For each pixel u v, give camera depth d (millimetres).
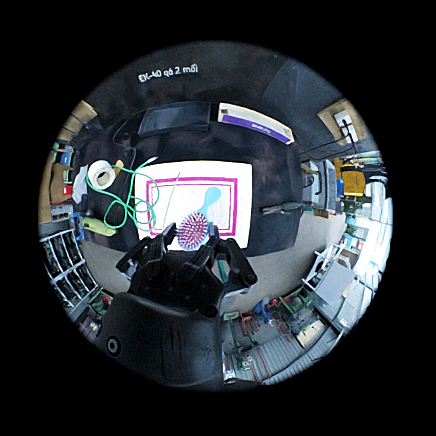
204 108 211
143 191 249
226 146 261
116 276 1079
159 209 268
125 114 148
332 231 1894
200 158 260
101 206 223
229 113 212
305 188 455
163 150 236
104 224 200
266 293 1664
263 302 1666
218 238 102
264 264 1395
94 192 200
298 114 159
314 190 405
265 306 1648
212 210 292
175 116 205
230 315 1607
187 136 237
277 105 168
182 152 248
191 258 69
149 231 271
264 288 1584
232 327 1352
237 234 318
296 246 1471
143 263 80
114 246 264
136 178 236
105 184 189
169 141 232
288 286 1834
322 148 274
